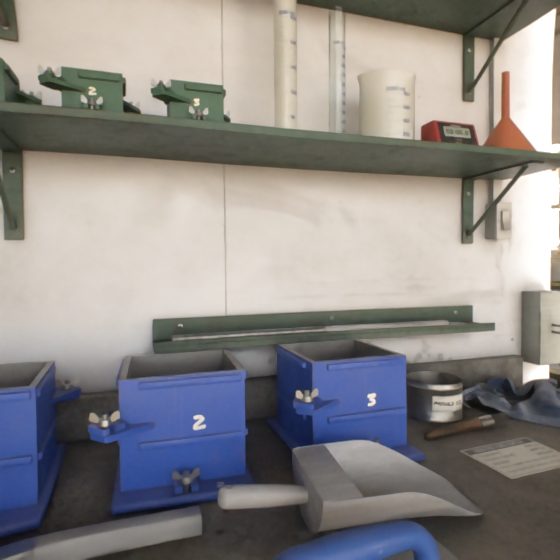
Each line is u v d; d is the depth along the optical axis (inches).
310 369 27.26
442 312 41.90
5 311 30.73
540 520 21.68
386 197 40.01
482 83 42.99
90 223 32.31
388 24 39.60
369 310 39.46
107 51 32.37
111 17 32.40
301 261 37.57
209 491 23.62
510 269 44.65
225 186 35.35
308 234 37.71
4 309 30.71
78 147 30.08
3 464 21.74
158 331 33.73
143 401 23.79
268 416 35.84
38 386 23.01
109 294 32.83
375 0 36.37
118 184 32.84
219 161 34.25
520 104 44.53
